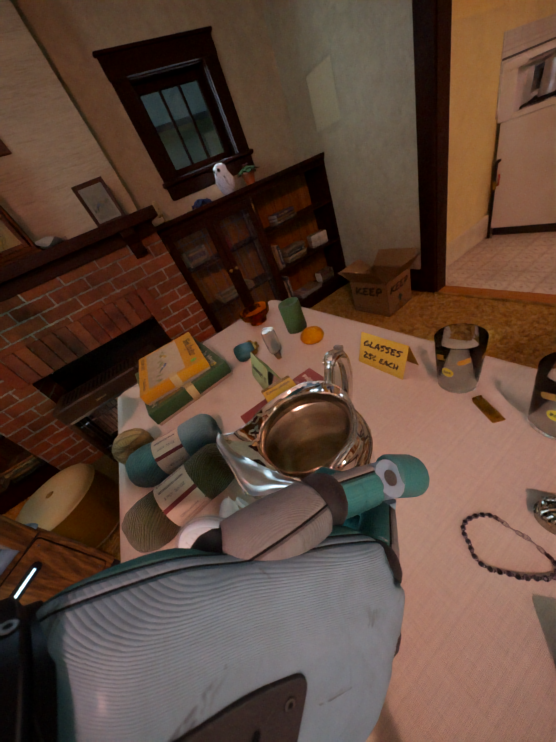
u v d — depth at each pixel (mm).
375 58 1506
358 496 103
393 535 101
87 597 57
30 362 1520
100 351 1921
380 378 543
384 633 75
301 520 83
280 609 64
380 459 130
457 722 212
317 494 95
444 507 329
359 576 77
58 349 1570
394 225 2018
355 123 1806
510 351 1371
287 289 2486
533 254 1987
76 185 1438
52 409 1670
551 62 1752
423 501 342
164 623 53
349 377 353
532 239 2163
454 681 228
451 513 322
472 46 1644
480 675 226
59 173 1455
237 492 454
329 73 1752
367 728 76
